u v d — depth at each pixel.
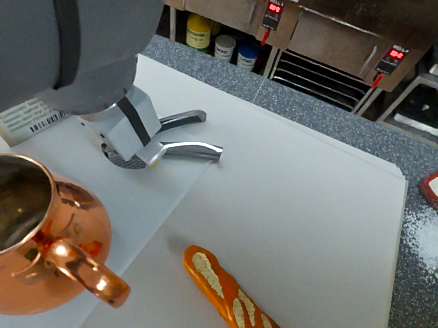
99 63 0.138
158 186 0.407
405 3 1.192
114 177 0.404
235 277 0.358
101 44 0.127
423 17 1.205
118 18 0.127
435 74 1.384
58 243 0.200
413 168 0.501
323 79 1.733
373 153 0.506
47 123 0.422
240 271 0.363
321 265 0.381
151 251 0.360
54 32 0.100
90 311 0.317
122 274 0.341
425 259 0.415
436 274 0.406
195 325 0.325
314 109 0.541
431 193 0.456
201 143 0.424
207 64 0.564
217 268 0.336
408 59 1.351
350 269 0.384
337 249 0.396
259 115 0.503
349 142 0.511
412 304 0.379
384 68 1.423
